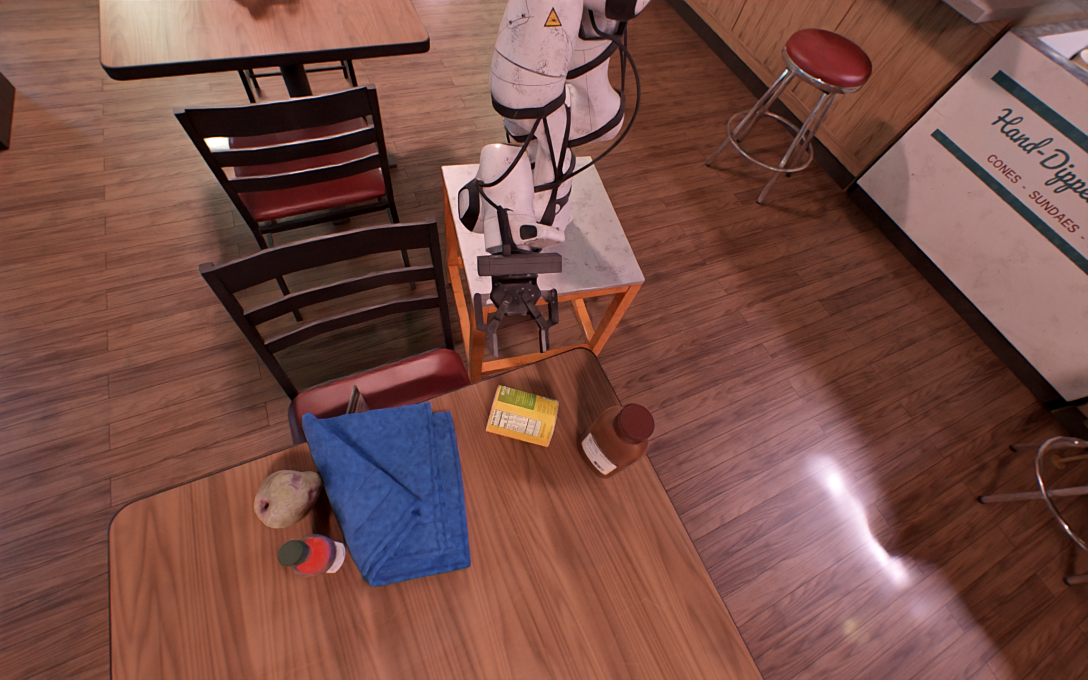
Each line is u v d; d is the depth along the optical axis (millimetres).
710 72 2802
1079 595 1535
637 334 1772
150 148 1846
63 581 1141
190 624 567
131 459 1295
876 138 2190
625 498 726
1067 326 1763
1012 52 1687
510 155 711
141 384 1398
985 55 1756
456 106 2271
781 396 1736
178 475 1294
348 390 1040
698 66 2814
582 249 1203
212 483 646
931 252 2111
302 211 1297
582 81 816
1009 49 1692
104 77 1997
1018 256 1835
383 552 612
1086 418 1806
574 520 698
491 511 686
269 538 625
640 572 677
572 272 1160
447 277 1723
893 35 2016
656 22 3003
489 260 645
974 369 1954
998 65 1731
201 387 1421
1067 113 1606
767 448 1621
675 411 1636
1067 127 1615
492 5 2788
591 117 893
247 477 657
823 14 2254
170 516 619
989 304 1967
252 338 864
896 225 2232
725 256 2053
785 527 1492
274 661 563
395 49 1229
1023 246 1813
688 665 628
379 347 1579
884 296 2086
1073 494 1431
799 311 1961
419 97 2260
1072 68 1572
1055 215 1706
